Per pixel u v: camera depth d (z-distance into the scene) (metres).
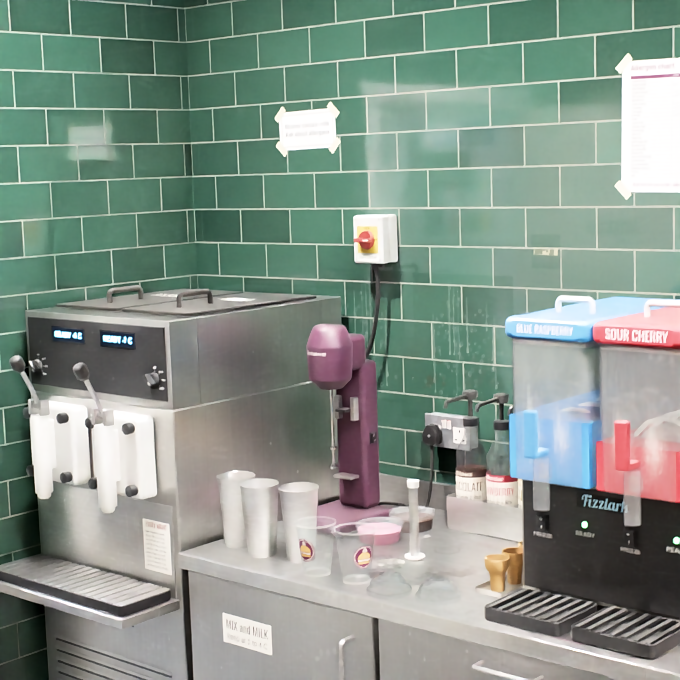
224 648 3.220
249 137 3.932
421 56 3.488
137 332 3.330
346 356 3.374
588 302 2.721
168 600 3.335
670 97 3.040
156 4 3.966
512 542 3.268
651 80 3.066
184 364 3.301
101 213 3.858
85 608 3.306
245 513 3.205
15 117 3.622
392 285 3.640
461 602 2.837
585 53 3.171
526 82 3.287
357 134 3.660
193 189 4.115
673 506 2.583
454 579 2.995
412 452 3.662
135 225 3.954
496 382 3.450
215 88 4.001
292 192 3.844
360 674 2.934
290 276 3.888
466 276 3.474
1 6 3.569
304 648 3.040
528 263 3.344
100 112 3.834
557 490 2.754
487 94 3.366
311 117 3.762
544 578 2.801
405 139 3.553
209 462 3.384
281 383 3.563
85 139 3.800
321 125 3.741
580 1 3.164
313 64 3.736
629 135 3.119
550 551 2.783
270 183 3.897
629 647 2.499
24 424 3.701
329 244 3.774
